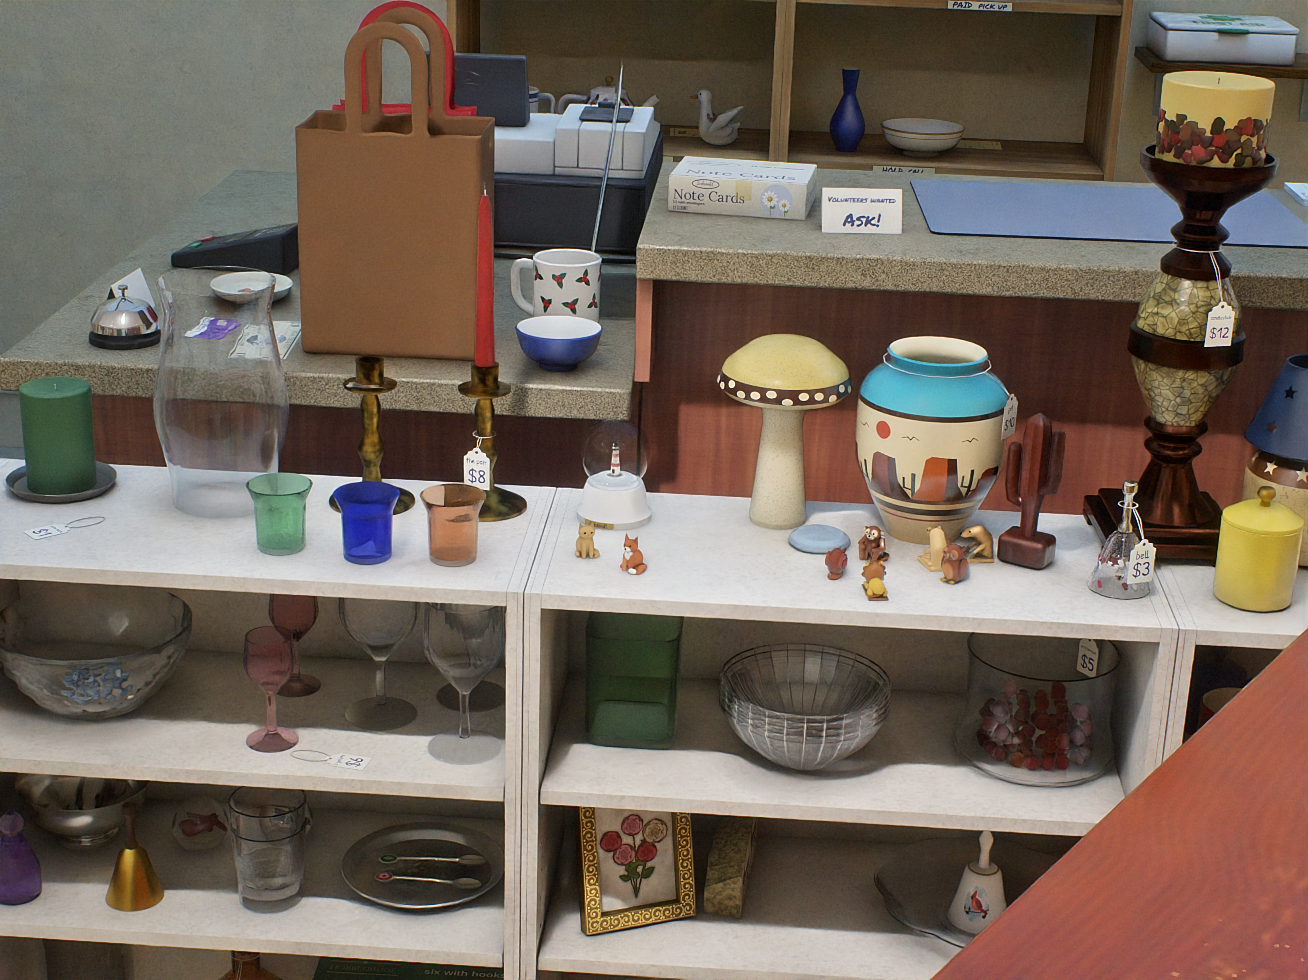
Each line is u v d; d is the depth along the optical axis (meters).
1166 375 2.079
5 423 4.710
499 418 2.501
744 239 2.290
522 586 2.021
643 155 2.869
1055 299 2.407
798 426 2.161
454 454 2.521
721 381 2.139
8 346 4.658
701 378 2.468
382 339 2.388
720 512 2.227
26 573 2.034
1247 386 2.428
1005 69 4.306
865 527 2.110
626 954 2.162
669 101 4.374
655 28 4.323
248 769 2.106
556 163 2.881
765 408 2.155
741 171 2.429
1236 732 1.559
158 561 2.050
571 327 2.411
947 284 2.246
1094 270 2.230
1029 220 2.411
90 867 2.290
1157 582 2.082
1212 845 1.399
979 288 2.245
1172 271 2.066
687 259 2.255
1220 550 2.027
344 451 2.529
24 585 2.357
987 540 2.111
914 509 2.124
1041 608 2.011
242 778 2.102
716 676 2.341
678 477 2.513
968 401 2.077
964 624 1.989
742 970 2.143
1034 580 2.077
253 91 4.423
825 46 4.314
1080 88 4.310
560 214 2.875
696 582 2.044
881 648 2.316
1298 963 1.267
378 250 2.351
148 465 2.552
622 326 2.549
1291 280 2.220
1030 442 2.068
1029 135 4.350
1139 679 2.077
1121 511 2.162
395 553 2.089
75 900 2.226
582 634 2.334
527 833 2.099
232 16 4.371
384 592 2.017
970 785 2.123
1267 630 1.979
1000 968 1.252
